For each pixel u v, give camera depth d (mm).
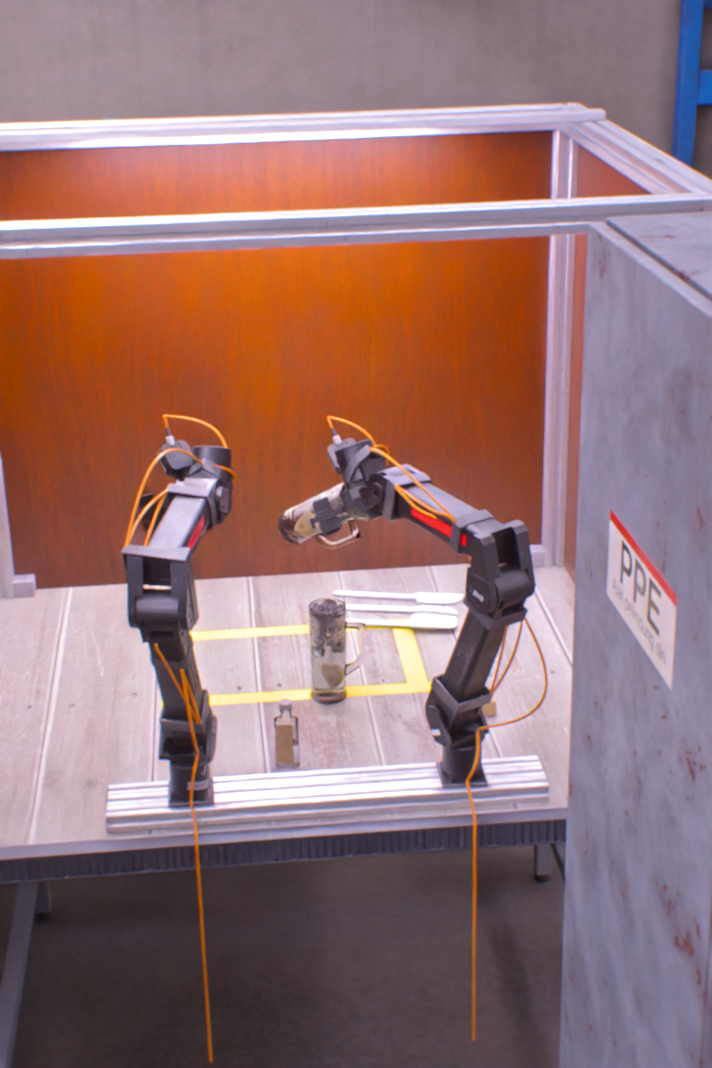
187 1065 3041
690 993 1378
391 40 3584
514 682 2802
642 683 1453
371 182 2963
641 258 1385
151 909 3497
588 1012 1755
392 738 2631
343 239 2066
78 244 2038
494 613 2246
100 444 3111
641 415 1398
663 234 1456
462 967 3288
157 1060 3056
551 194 3003
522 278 3060
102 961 3336
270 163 2933
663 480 1348
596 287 1514
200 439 3126
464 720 2414
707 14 3648
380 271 3029
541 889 3531
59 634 3023
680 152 3709
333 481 3185
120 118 3577
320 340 3070
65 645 2980
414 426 3156
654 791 1440
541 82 3660
